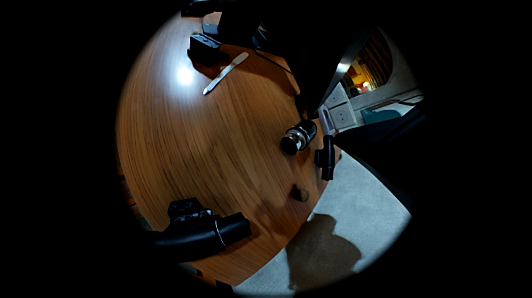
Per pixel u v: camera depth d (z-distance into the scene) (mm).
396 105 493
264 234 95
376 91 1082
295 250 122
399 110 380
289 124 172
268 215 108
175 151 65
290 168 150
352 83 2513
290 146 149
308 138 129
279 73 199
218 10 53
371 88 3808
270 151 134
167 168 57
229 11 62
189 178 69
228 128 106
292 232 122
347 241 89
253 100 136
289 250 126
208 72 99
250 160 114
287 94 193
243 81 132
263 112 142
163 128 60
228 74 118
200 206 67
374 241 54
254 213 98
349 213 147
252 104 133
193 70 85
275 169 132
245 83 134
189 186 66
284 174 140
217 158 91
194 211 52
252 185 107
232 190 92
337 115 305
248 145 117
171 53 61
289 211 129
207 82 97
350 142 51
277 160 138
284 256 114
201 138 85
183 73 76
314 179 186
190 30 76
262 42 174
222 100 107
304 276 59
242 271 55
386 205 94
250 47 160
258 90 146
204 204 70
